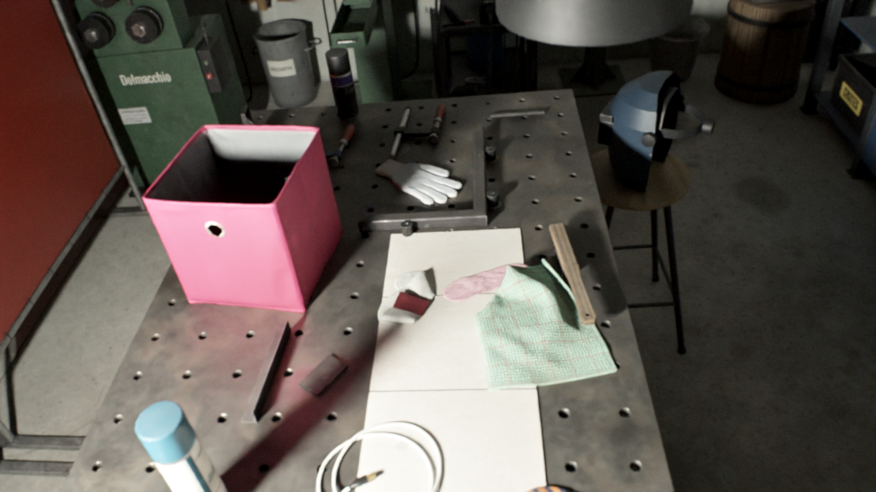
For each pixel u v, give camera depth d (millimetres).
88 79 2781
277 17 3918
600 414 1118
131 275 2887
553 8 939
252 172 1509
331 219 1488
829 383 2091
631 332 1247
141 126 3160
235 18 3937
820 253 2543
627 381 1163
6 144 2282
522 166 1705
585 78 3725
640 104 1781
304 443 1136
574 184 1621
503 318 1282
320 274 1457
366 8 3208
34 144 2435
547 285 1322
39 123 2467
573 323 1269
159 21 2784
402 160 1788
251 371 1272
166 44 2886
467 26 2883
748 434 1991
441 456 1086
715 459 1942
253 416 1166
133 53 2926
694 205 2848
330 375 1235
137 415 1219
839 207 2736
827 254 2535
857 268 2459
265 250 1275
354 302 1386
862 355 2156
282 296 1357
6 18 2289
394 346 1277
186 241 1305
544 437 1095
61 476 2124
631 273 2573
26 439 2226
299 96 3876
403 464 1082
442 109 1929
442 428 1126
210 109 3080
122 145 3235
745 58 3322
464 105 1983
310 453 1119
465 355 1242
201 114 3100
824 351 2189
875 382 2070
